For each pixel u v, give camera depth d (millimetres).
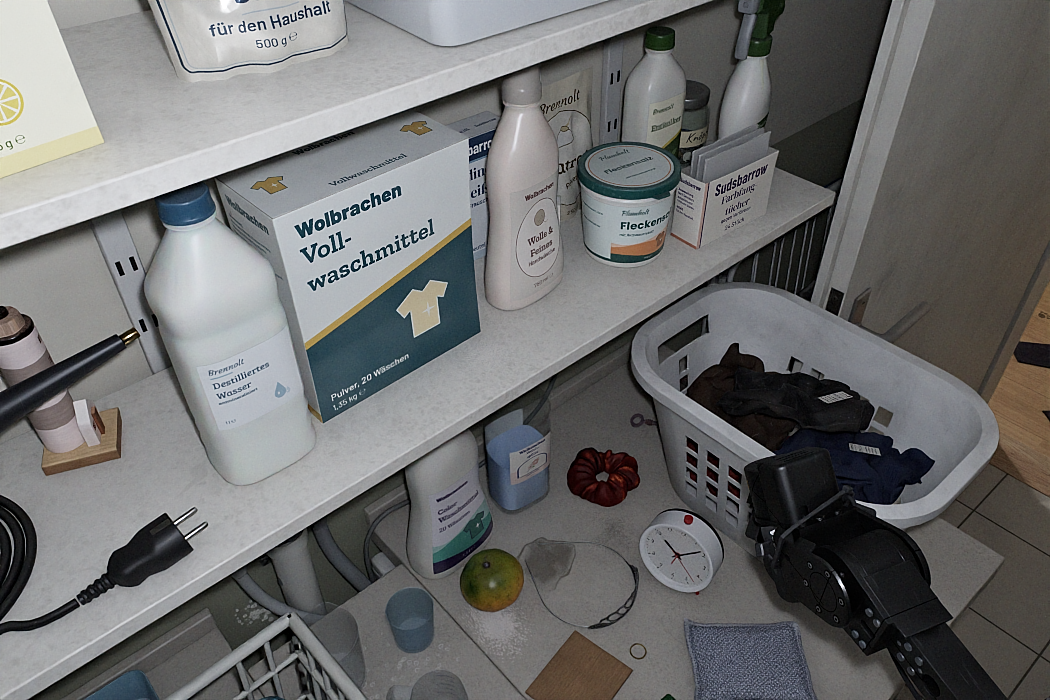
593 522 1156
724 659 975
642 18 657
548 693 966
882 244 1165
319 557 1133
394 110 540
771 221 1005
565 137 962
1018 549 2195
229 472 683
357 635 1029
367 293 713
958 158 1217
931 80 1003
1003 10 1058
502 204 796
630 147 931
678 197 947
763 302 1172
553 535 1140
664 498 1188
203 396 625
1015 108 1294
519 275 846
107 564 638
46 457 706
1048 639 2001
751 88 963
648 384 1024
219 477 702
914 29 931
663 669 991
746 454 940
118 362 788
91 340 760
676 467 1132
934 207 1250
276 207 621
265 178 655
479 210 912
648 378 1028
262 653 1152
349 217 659
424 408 763
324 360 715
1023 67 1224
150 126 490
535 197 808
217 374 613
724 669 965
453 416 755
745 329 1197
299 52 558
